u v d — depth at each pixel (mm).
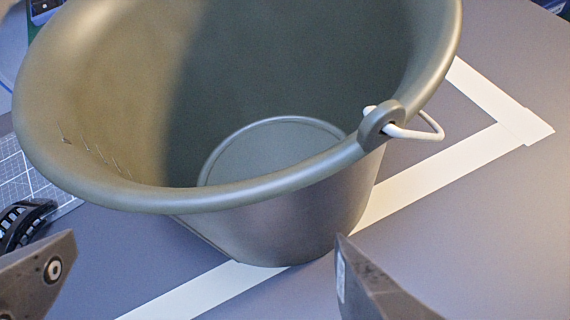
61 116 274
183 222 294
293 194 242
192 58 430
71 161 226
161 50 401
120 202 195
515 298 348
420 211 413
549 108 458
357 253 106
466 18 575
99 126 321
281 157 481
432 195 421
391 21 314
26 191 533
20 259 102
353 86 421
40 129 246
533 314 338
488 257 373
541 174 412
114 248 457
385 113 171
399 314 78
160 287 417
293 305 381
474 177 424
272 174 188
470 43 544
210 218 263
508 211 395
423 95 199
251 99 499
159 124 418
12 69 1202
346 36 388
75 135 270
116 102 358
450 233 393
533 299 345
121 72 366
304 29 418
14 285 100
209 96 469
